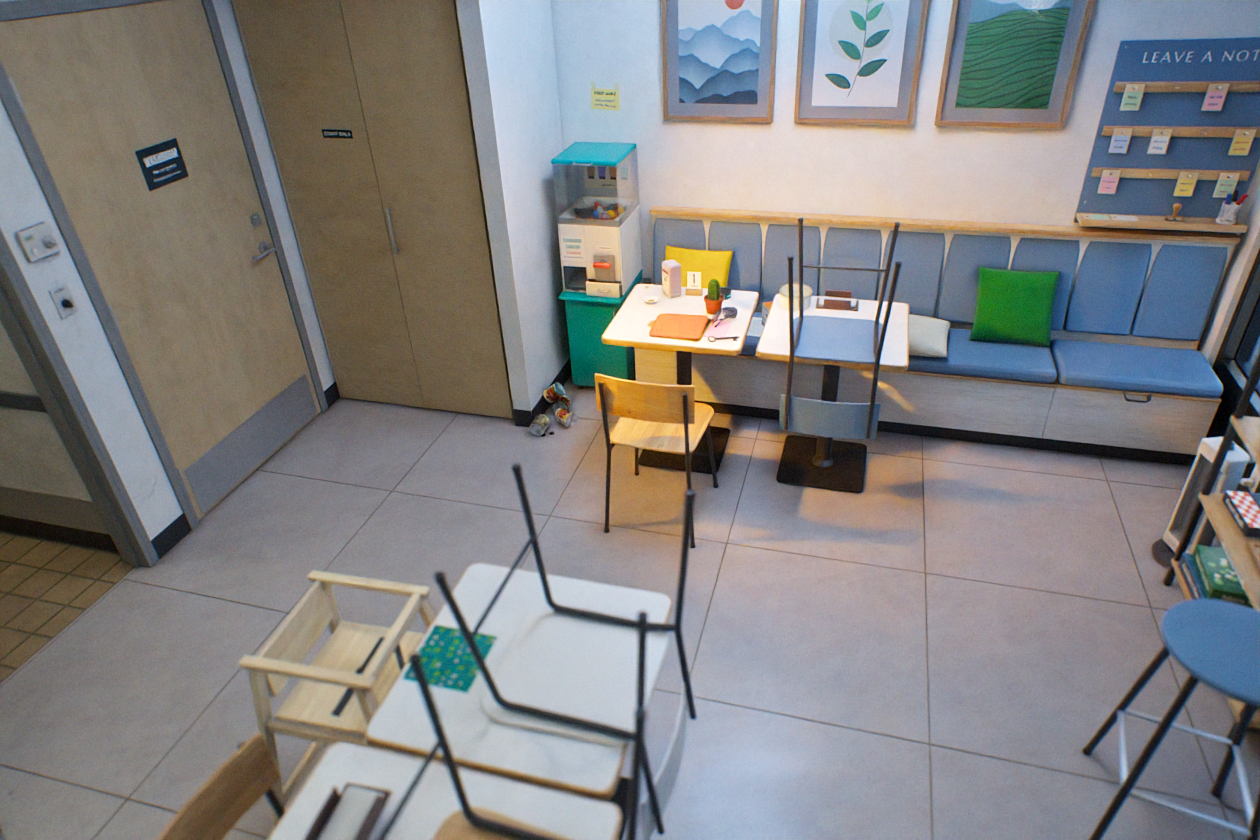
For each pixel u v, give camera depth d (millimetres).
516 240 3855
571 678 1971
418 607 2283
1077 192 3730
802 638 3016
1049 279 3826
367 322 4309
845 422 3358
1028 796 2455
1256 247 3518
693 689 2840
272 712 2826
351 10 3449
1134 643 2931
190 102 3442
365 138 3746
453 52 3423
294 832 1676
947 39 3530
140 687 2944
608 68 4017
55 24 2864
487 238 3852
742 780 2537
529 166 3905
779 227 4133
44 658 3082
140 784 2614
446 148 3661
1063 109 3548
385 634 2437
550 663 2013
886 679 2842
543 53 3915
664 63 3903
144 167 3255
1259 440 2643
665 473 3926
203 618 3224
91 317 3109
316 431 4372
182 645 3107
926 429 4075
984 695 2768
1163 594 3126
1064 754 2568
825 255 4133
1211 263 3671
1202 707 2697
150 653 3079
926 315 4124
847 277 4150
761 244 4203
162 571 3469
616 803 2472
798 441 4081
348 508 3791
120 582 3421
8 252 2777
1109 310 3875
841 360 3272
